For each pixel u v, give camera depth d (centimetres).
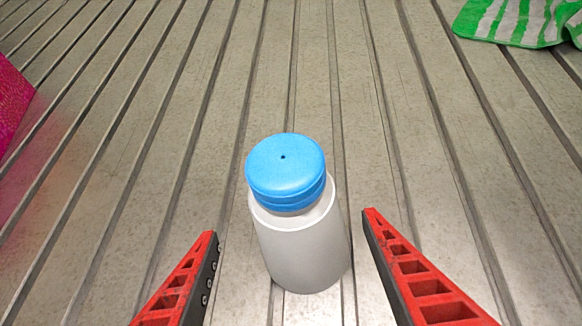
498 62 34.0
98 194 28.5
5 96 35.1
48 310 22.3
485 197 24.2
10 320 22.7
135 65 41.4
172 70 39.7
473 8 40.8
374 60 38.6
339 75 35.5
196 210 26.3
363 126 30.2
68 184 29.6
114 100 37.1
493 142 27.4
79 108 36.8
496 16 39.1
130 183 29.6
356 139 29.3
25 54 46.6
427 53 36.4
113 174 29.8
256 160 14.6
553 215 22.8
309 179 13.8
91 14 53.0
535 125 28.1
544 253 21.2
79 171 30.5
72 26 50.9
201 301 9.7
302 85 35.1
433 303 7.8
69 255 24.9
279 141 15.2
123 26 48.9
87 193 28.7
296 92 34.5
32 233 26.6
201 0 51.8
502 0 40.7
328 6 48.4
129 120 34.5
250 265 22.8
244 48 41.2
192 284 9.5
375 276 21.4
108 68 41.7
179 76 40.4
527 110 29.3
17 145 33.9
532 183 24.6
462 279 20.7
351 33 40.7
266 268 22.6
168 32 47.7
